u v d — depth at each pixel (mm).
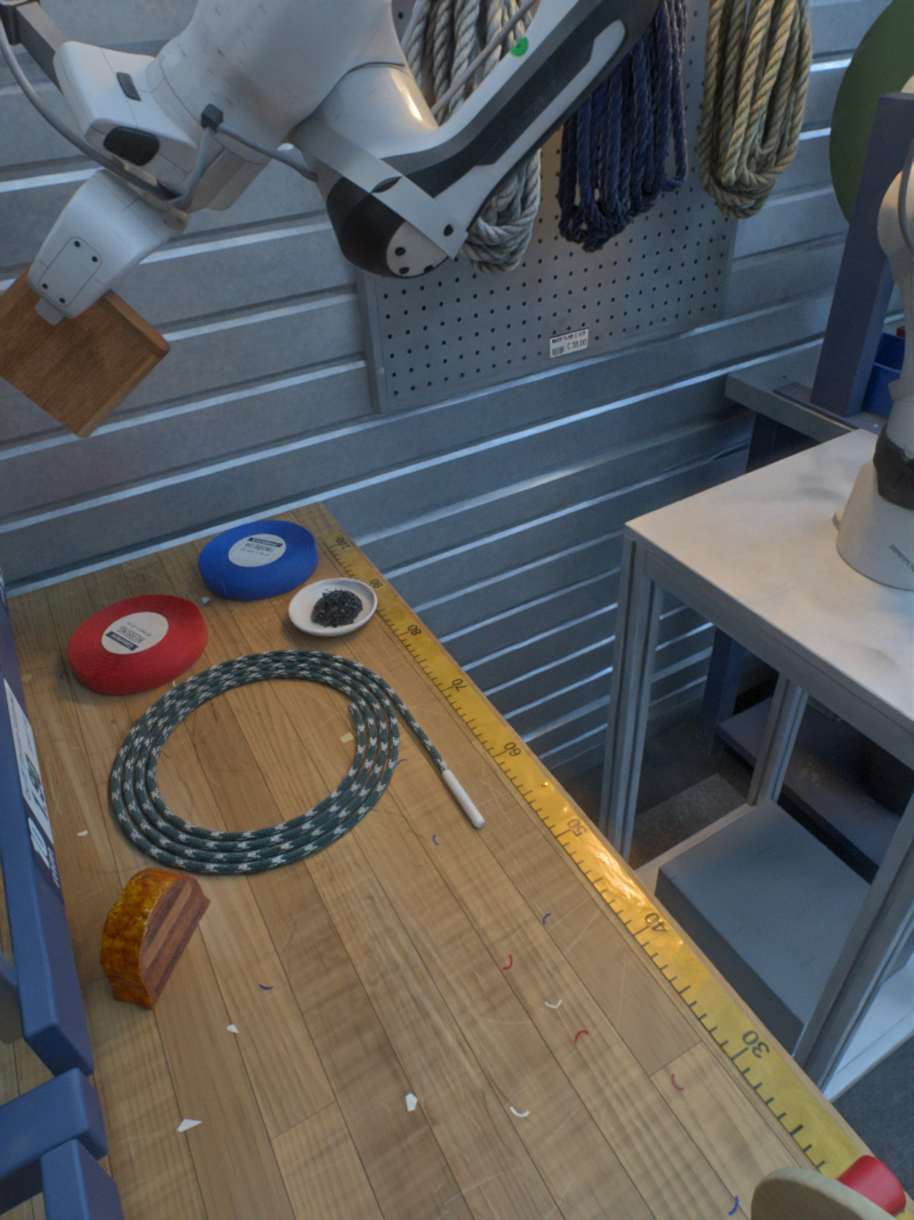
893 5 1041
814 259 1367
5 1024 304
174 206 558
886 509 838
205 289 922
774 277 1344
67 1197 244
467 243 924
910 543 832
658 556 945
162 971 584
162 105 514
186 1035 561
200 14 492
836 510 977
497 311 1087
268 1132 512
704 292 1281
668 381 1355
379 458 1154
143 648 848
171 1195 488
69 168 805
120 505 1006
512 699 1595
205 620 921
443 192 541
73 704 825
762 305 1369
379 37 531
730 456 1530
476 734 763
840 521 939
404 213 537
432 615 1368
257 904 637
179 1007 577
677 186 945
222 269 920
